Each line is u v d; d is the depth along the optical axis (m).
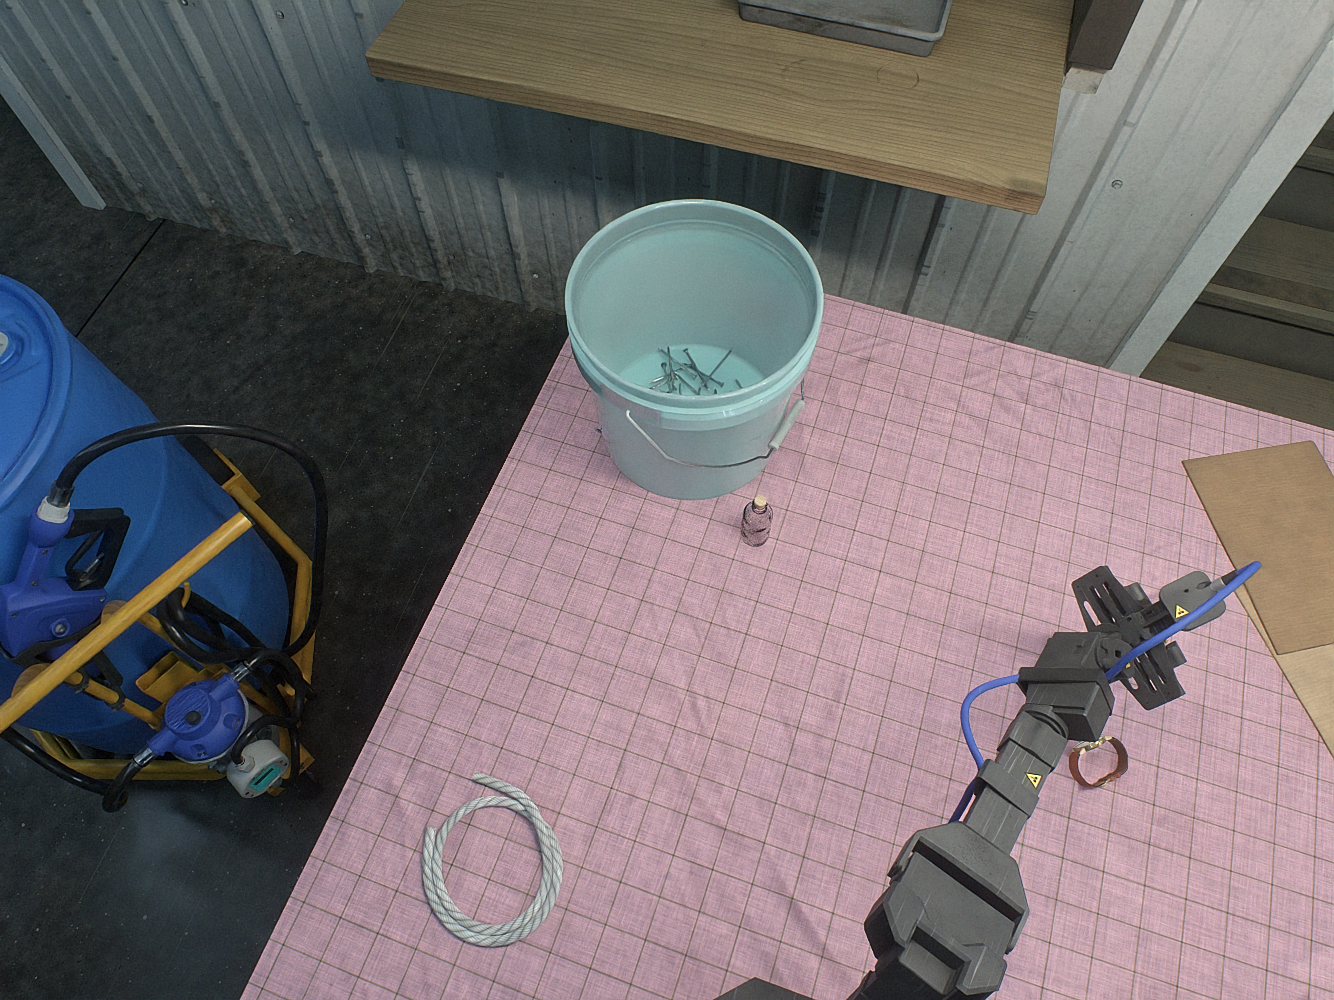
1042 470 1.298
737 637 1.185
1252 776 1.096
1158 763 1.105
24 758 1.821
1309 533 1.239
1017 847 1.061
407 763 1.112
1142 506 1.270
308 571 1.875
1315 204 1.915
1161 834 1.066
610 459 1.312
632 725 1.133
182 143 2.208
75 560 1.153
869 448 1.317
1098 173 1.512
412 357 2.284
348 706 1.871
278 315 2.351
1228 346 2.013
